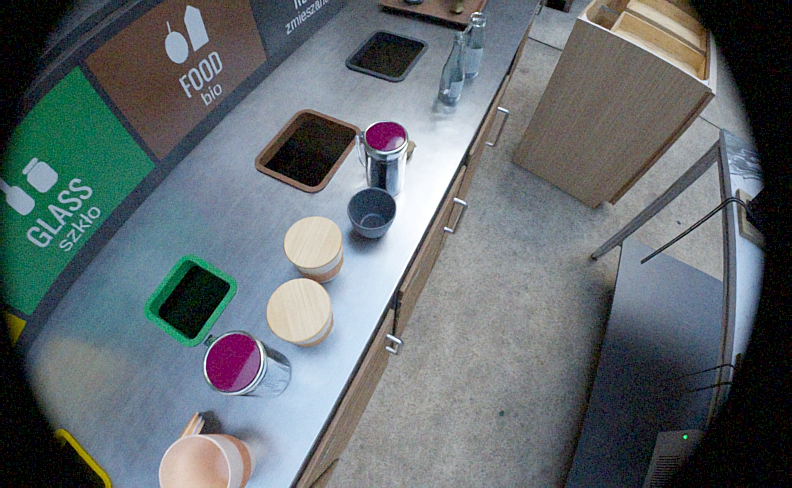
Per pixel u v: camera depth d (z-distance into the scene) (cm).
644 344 121.5
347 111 81.4
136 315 57.0
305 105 82.6
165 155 69.4
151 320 56.0
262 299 58.7
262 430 48.5
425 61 91.1
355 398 65.9
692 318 125.5
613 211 178.3
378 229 57.8
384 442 127.2
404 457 124.5
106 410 48.9
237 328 56.2
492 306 153.6
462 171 80.1
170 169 72.3
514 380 137.8
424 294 156.7
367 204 64.7
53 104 44.3
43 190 48.1
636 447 103.6
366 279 60.4
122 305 57.9
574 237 170.7
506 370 139.9
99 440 46.4
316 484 76.0
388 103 82.7
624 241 143.7
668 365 116.9
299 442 47.8
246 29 74.5
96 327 55.7
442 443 126.7
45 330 55.0
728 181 78.5
